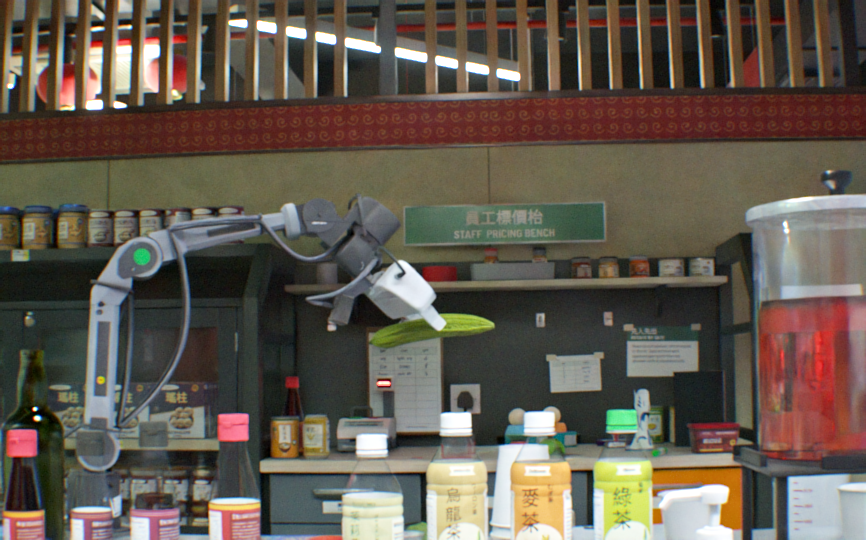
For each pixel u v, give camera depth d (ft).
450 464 3.845
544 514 3.749
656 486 9.424
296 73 23.662
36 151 12.018
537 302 11.401
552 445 9.950
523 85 11.758
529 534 3.754
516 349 11.377
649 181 11.539
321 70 26.171
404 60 26.055
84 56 12.130
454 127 11.721
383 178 11.730
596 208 11.398
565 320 11.367
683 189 11.508
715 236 11.446
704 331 11.262
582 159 11.605
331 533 9.704
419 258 11.635
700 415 10.424
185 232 5.614
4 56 12.197
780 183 11.444
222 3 12.065
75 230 10.703
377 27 15.656
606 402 11.271
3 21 12.232
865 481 11.131
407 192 11.700
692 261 10.991
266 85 24.355
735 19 11.669
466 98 11.727
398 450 10.849
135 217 10.682
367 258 5.818
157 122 11.947
